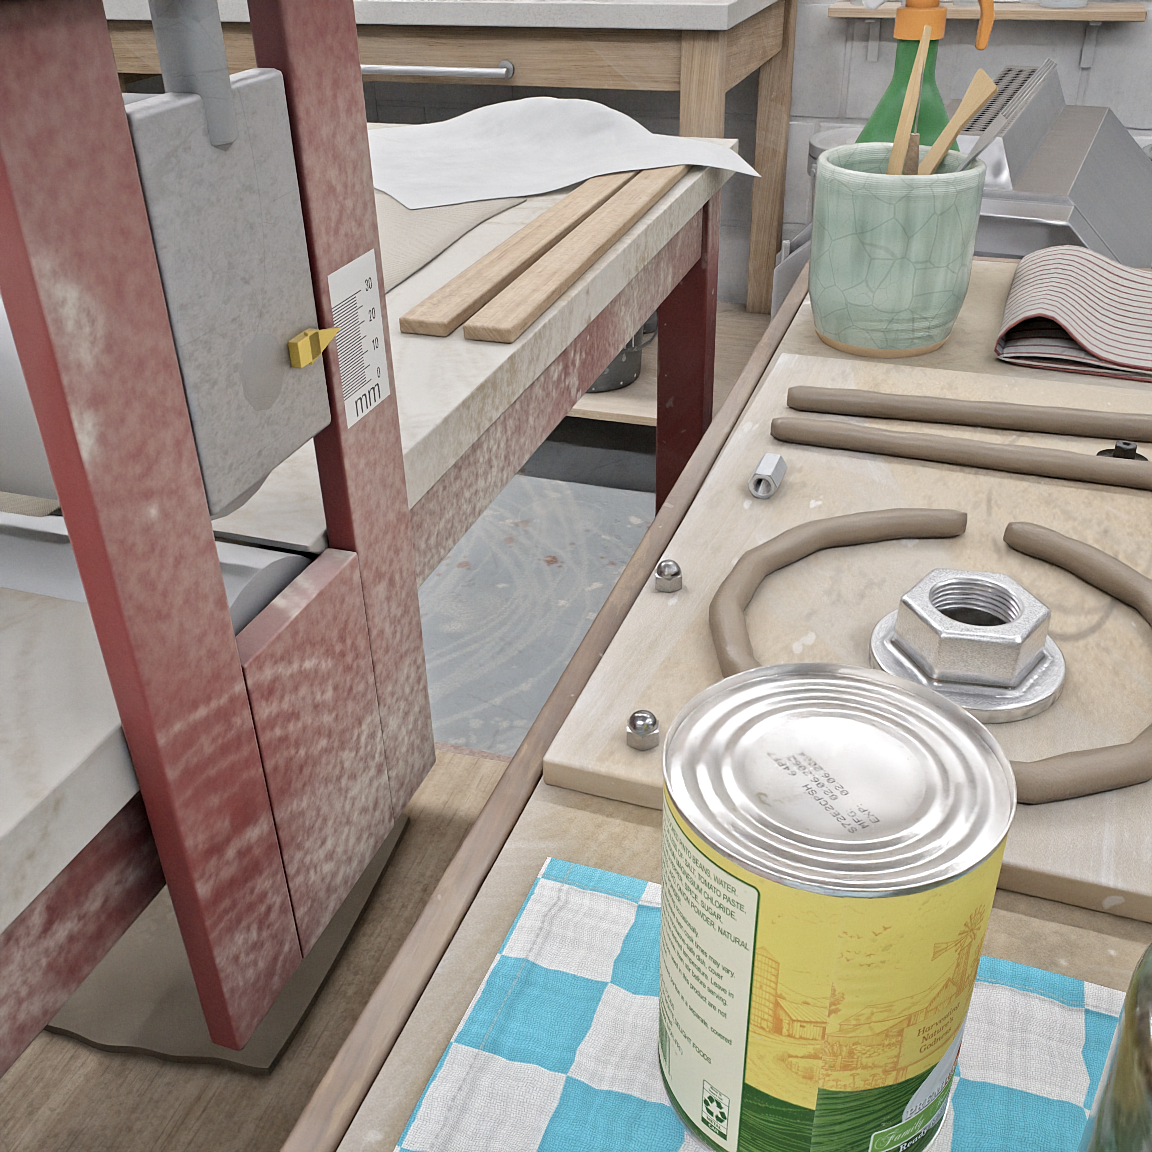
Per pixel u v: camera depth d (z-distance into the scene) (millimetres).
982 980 332
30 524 407
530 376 571
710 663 449
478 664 1809
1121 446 578
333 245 357
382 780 449
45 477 327
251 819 363
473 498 553
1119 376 705
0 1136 858
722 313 2637
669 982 283
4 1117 871
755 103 2501
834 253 721
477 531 2165
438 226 726
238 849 359
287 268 338
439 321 561
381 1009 333
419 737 477
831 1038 252
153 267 282
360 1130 301
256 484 366
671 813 257
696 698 282
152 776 321
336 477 389
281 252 334
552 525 2177
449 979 341
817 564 509
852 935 236
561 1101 305
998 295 840
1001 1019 322
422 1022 329
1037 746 404
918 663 429
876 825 248
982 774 260
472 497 551
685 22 1763
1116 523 533
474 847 387
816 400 638
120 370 277
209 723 334
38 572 384
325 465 388
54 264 252
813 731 275
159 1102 878
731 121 2537
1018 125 1300
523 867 378
